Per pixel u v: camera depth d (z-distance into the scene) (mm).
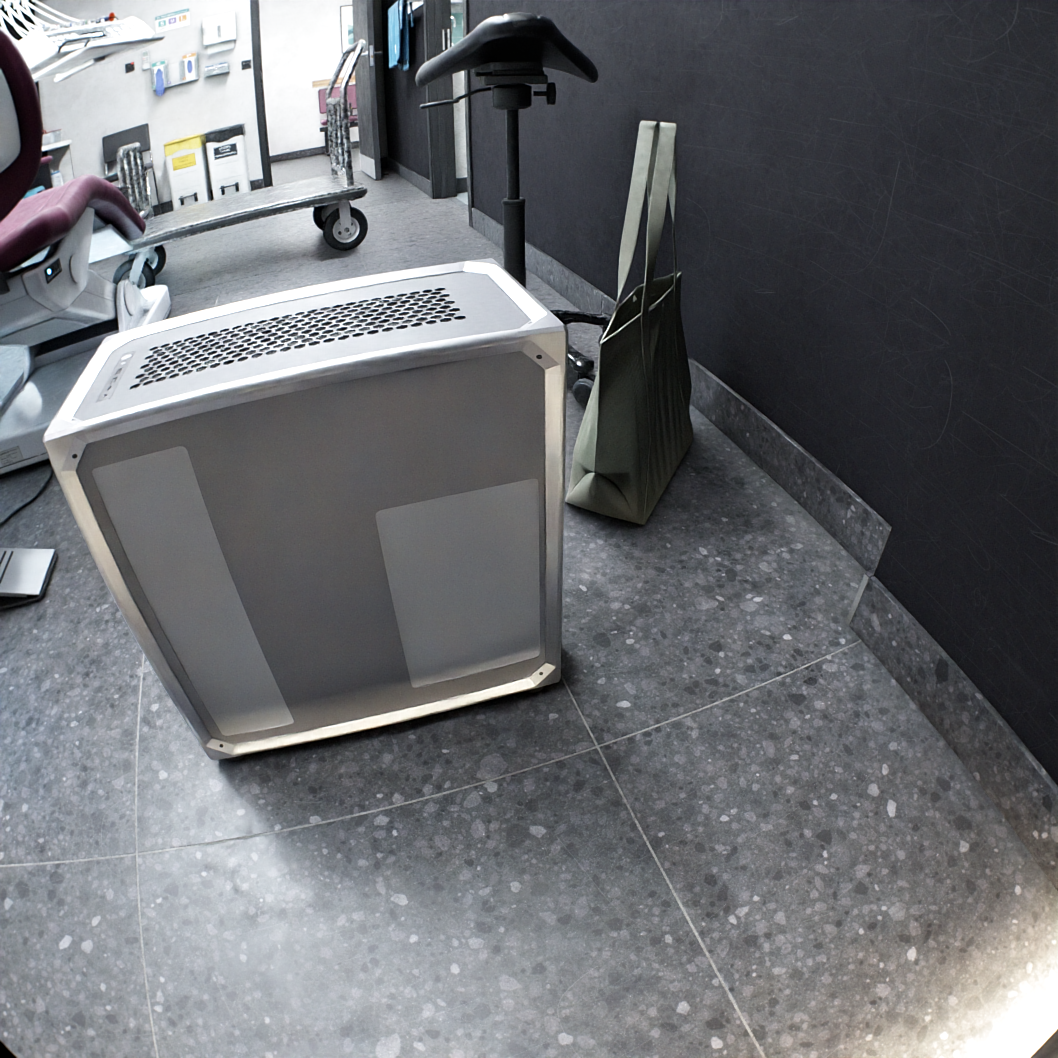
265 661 657
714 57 1004
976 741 675
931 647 747
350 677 711
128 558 528
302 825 672
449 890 619
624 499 1063
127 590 542
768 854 641
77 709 767
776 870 623
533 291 2070
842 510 1038
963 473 662
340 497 574
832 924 561
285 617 631
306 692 702
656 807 700
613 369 943
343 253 2586
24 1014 395
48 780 664
